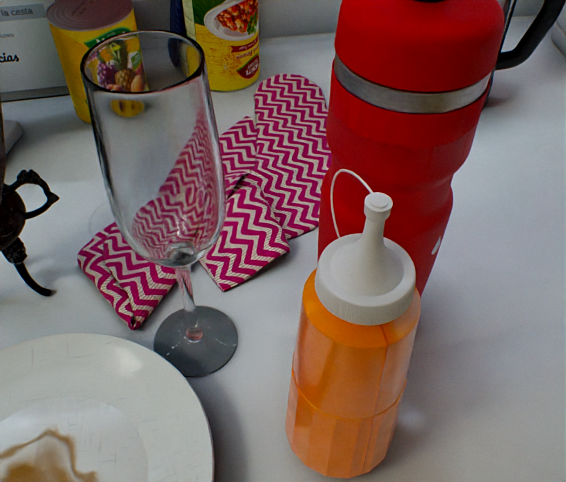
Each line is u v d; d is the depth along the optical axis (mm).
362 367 248
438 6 235
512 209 494
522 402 374
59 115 583
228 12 548
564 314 421
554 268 450
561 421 365
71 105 595
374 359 245
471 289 436
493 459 349
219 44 571
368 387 260
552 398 376
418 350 400
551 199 502
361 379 255
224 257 449
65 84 597
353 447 300
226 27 558
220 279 437
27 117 581
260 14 658
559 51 670
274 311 422
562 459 349
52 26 505
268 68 644
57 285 437
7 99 596
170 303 426
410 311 248
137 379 370
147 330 410
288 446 354
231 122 576
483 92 258
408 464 347
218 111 588
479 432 360
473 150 547
